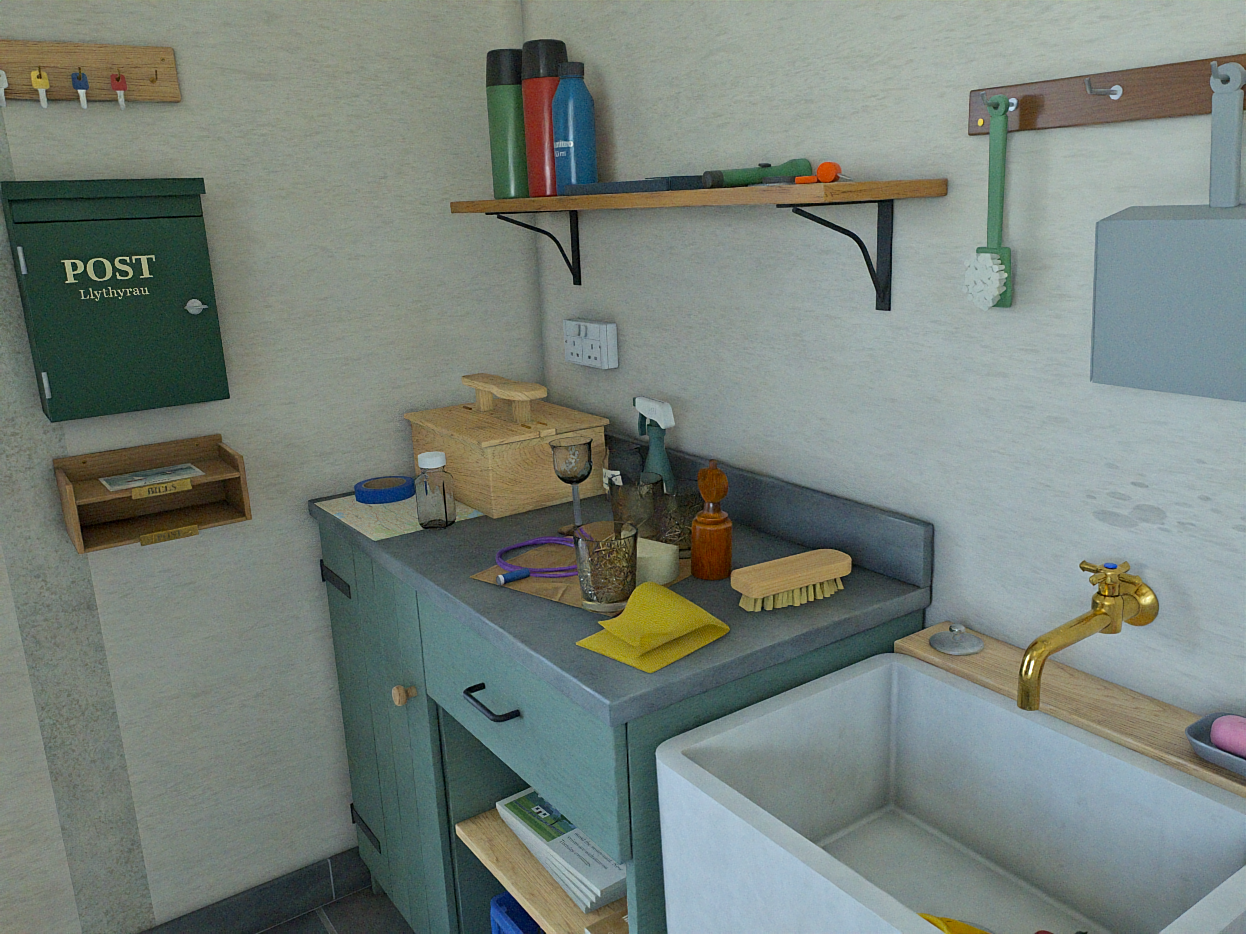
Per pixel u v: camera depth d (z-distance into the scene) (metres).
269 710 2.010
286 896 2.091
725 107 1.597
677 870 1.123
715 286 1.694
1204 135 1.027
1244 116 0.994
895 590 1.392
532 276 2.162
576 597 1.411
